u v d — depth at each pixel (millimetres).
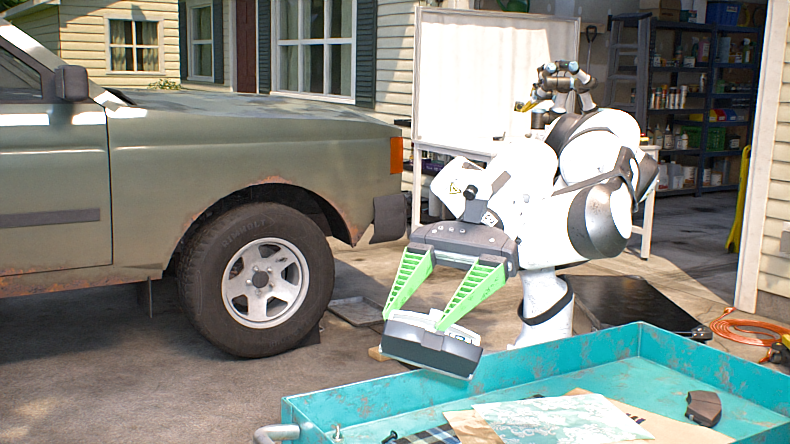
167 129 3048
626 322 3005
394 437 1164
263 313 3475
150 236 3088
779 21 4026
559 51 5882
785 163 4081
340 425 1195
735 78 9007
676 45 8403
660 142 7942
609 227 1007
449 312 859
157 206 3073
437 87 5391
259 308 3474
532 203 1032
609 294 3377
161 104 3208
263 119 3256
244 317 3417
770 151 4126
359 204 3568
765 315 4249
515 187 1011
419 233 980
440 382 1285
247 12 10435
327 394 1173
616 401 1320
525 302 1740
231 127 3182
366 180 3562
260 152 3257
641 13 7485
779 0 4017
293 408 1110
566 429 1203
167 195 3084
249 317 3433
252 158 3243
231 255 3301
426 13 5244
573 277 3640
